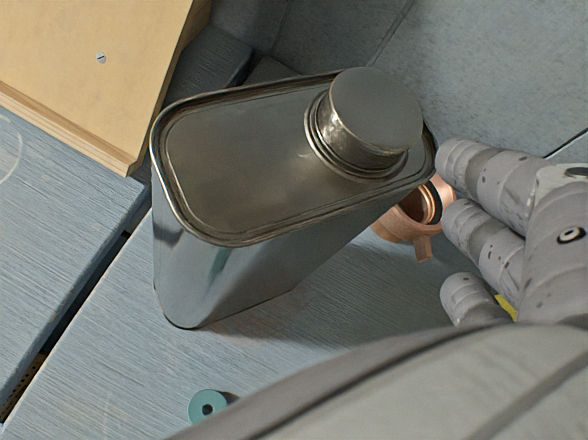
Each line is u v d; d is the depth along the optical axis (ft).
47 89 0.975
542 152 1.191
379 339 1.088
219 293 0.640
